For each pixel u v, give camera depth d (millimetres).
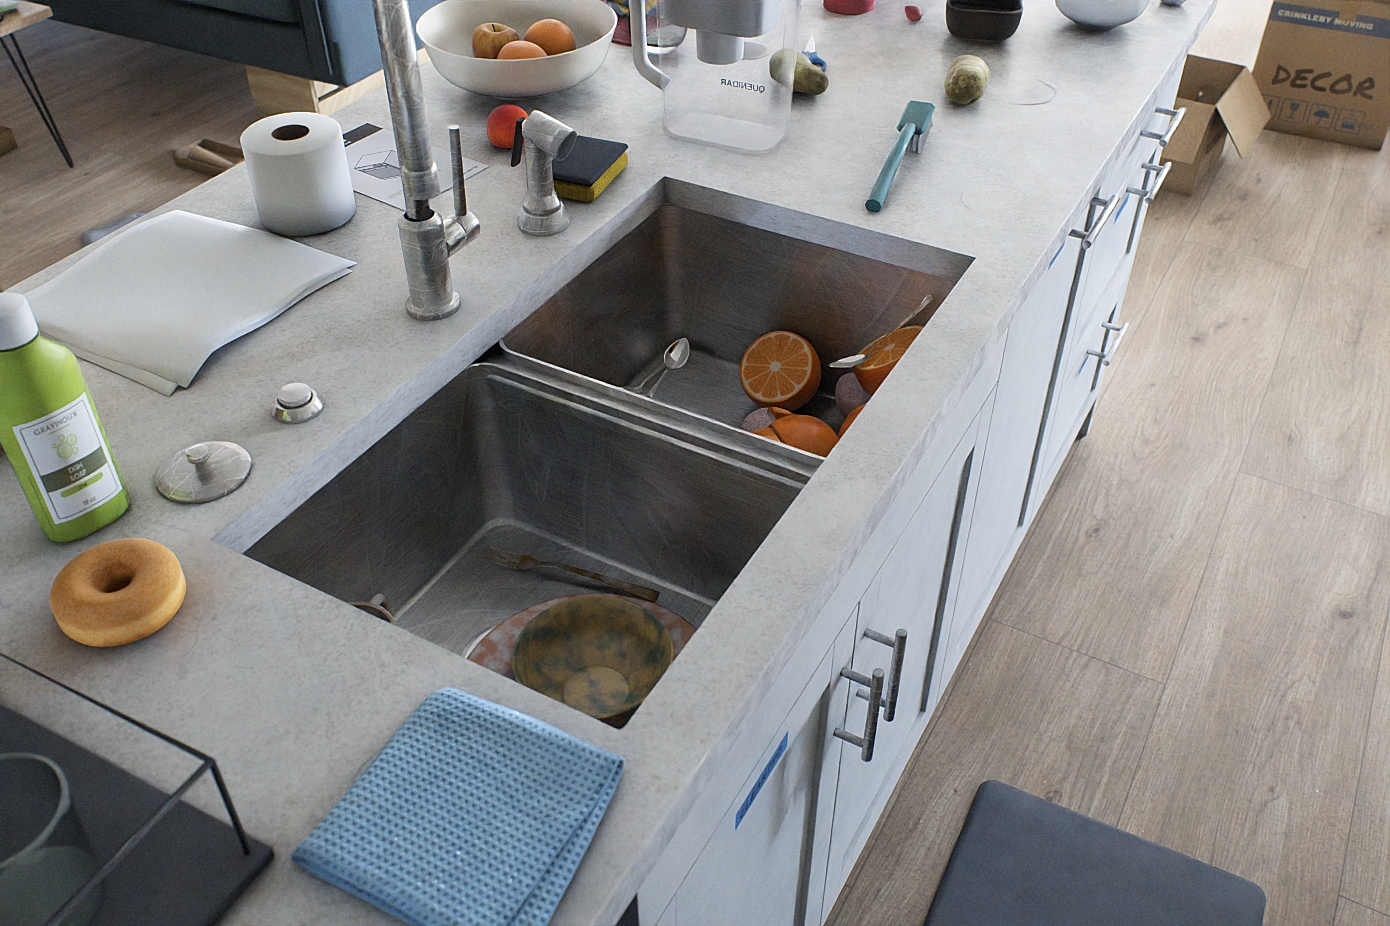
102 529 1022
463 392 1272
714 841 1023
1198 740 1975
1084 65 1766
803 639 1070
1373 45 3440
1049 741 1975
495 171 1516
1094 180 1505
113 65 4097
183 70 4064
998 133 1596
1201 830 1848
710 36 1491
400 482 1221
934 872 1795
